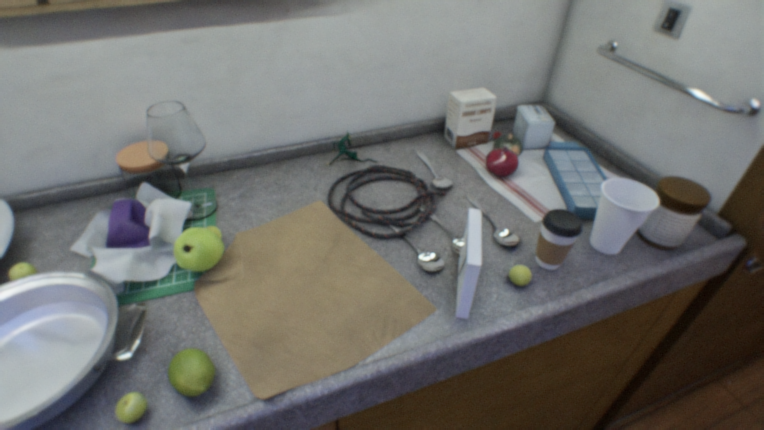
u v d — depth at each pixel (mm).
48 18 713
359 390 587
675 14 825
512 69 1137
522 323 650
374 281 737
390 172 992
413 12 943
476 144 1095
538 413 1022
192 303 696
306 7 856
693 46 815
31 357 610
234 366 610
